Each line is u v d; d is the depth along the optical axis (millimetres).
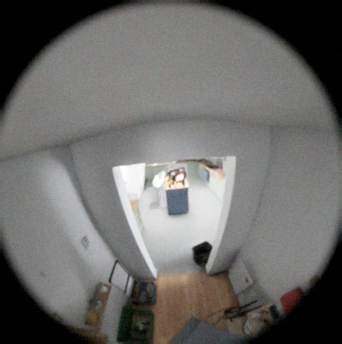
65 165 635
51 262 324
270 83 110
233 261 1302
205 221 2788
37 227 320
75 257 549
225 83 164
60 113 162
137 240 1063
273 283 436
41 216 371
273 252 589
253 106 280
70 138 476
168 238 2397
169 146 708
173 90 214
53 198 497
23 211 247
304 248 286
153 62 104
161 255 1959
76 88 108
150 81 161
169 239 2365
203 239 2231
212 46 66
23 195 264
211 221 2747
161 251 2057
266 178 785
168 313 855
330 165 166
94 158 725
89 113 245
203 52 81
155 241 2335
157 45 69
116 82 139
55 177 532
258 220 891
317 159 259
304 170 374
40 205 380
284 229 529
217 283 1224
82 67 69
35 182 360
